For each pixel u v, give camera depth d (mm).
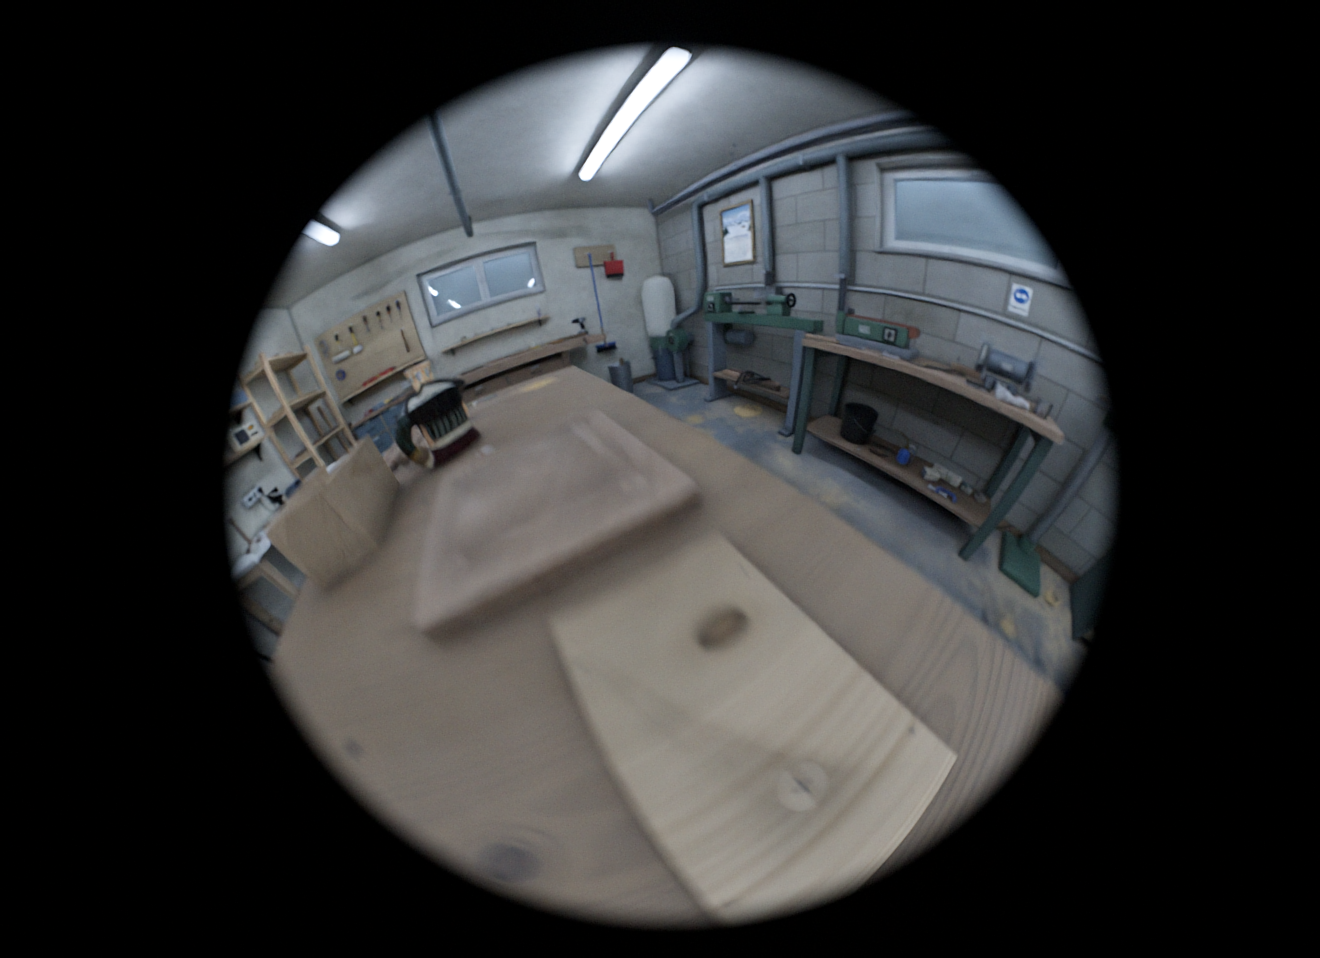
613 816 74
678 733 103
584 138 805
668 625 157
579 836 62
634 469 288
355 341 1325
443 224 1236
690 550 226
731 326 2352
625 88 422
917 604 147
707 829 60
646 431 417
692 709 114
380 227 751
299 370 939
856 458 1710
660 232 2482
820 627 155
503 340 2399
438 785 67
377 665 124
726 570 186
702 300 2528
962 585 797
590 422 410
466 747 94
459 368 2263
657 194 1908
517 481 295
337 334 1164
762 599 164
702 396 2907
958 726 69
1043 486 637
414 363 1893
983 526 769
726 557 195
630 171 1361
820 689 110
